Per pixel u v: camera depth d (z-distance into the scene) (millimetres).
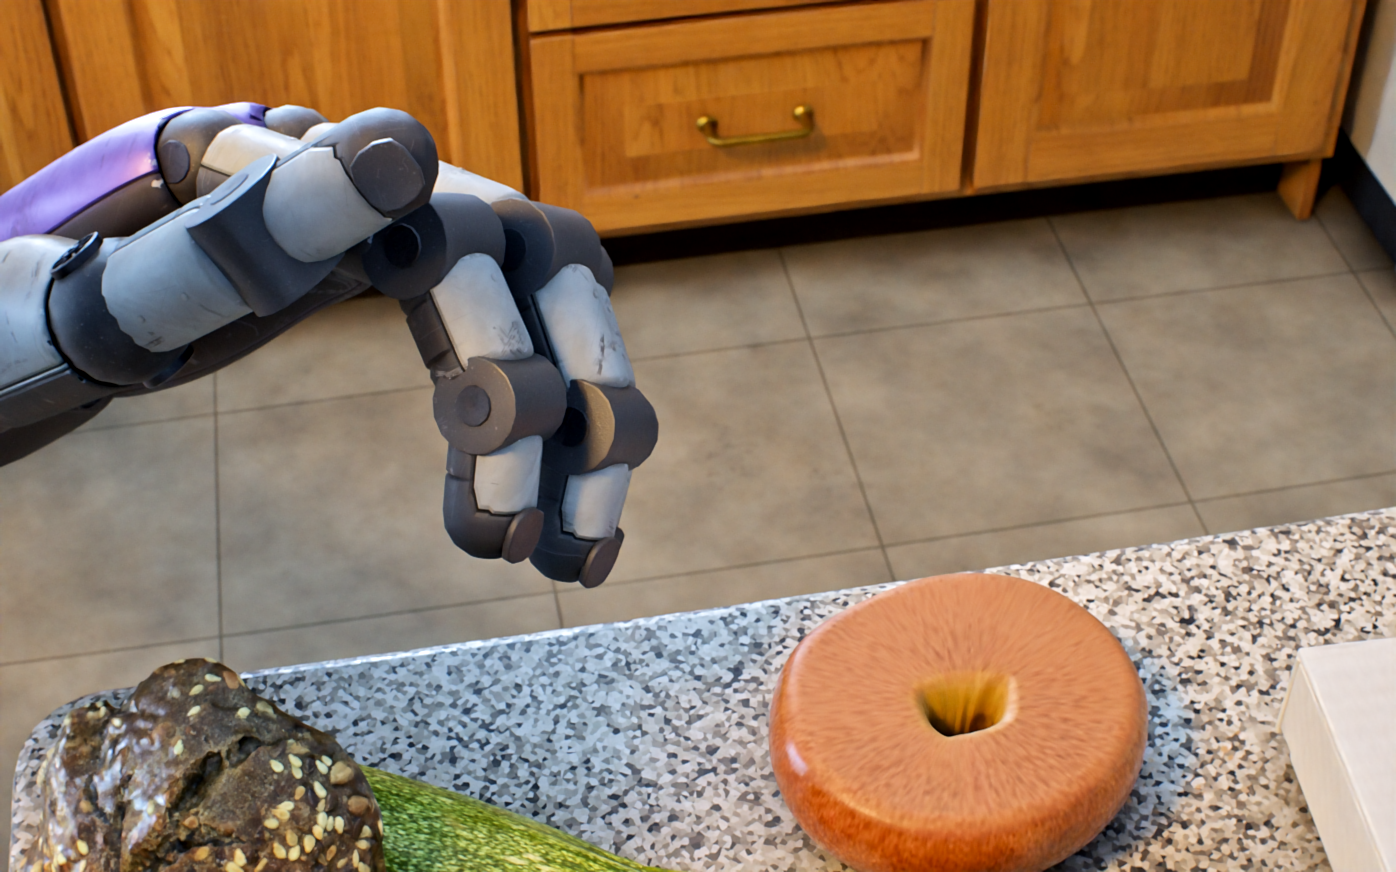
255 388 2100
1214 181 2315
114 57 1845
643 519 1959
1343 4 2061
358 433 2049
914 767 555
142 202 553
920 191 2127
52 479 2002
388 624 1862
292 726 501
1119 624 643
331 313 2188
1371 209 2259
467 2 1880
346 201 491
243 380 2109
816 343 2147
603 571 558
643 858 579
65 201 563
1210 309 2186
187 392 2096
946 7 1980
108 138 564
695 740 611
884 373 2112
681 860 579
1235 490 1983
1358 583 655
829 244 2270
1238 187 2328
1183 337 2152
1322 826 566
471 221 527
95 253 536
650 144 2026
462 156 1993
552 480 548
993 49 2023
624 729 614
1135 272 2233
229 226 498
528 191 2061
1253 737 609
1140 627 642
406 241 520
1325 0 2054
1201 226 2294
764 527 1951
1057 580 657
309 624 1862
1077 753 559
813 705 571
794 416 2064
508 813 541
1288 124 2155
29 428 655
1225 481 1993
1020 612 597
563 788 598
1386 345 2142
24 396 565
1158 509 1965
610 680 628
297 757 493
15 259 559
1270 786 595
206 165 547
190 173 551
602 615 1870
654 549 1930
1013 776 553
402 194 488
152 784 491
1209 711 617
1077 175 2150
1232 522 1951
